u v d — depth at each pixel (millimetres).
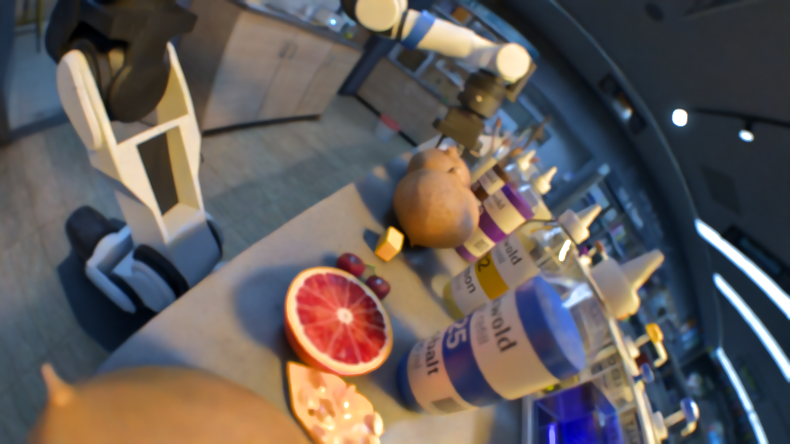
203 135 1326
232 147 1456
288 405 127
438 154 386
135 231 294
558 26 2314
